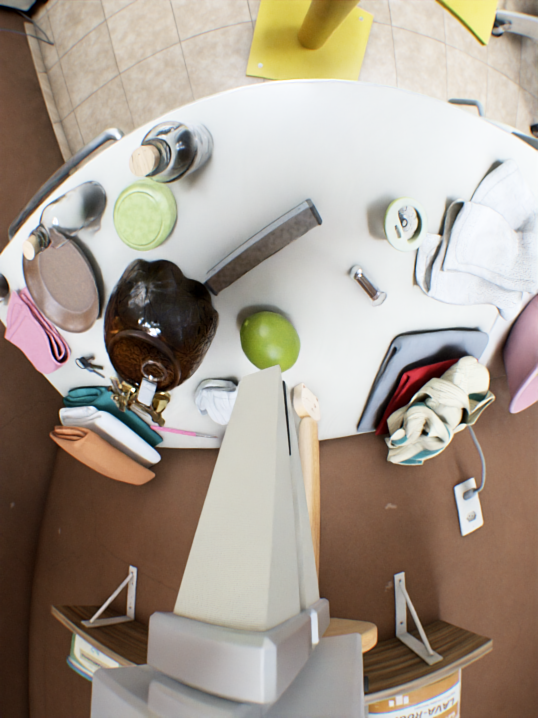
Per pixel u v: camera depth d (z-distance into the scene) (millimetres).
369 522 398
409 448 347
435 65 313
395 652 167
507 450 351
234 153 153
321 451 525
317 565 204
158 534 453
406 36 265
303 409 343
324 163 157
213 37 381
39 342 274
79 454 352
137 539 445
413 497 398
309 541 67
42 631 200
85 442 321
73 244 174
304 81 105
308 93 113
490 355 368
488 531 267
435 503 370
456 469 394
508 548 211
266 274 240
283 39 391
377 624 251
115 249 208
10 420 435
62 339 294
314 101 117
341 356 327
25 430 496
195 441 541
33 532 402
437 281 203
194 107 120
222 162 159
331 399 405
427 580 272
